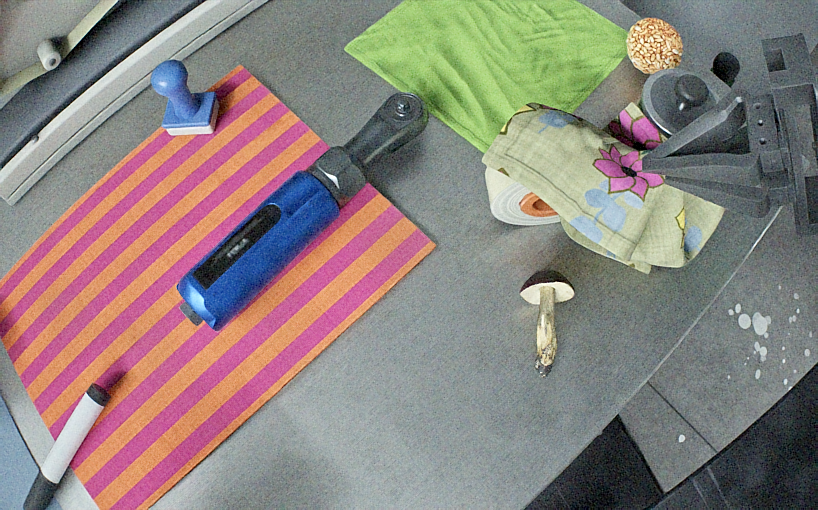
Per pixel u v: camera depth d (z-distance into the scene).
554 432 0.358
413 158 0.435
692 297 0.389
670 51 0.425
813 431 0.382
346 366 0.378
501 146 0.351
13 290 0.396
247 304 0.390
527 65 0.466
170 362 0.375
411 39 0.479
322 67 0.471
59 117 0.420
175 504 0.342
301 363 0.374
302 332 0.382
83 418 0.342
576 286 0.395
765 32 0.667
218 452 0.356
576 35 0.479
